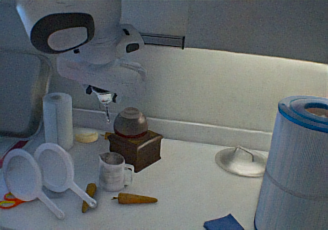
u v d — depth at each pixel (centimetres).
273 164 96.0
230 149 149.1
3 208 106.6
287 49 101.4
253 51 103.1
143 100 152.5
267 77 141.2
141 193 120.0
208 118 151.3
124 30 77.4
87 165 132.8
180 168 135.5
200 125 151.4
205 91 147.1
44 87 146.7
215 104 148.5
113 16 67.6
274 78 140.9
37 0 63.3
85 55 74.0
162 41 140.3
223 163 138.3
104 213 109.4
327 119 87.2
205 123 152.3
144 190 121.6
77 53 80.2
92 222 105.3
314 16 96.9
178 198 118.9
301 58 101.8
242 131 149.6
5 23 148.3
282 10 97.6
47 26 61.5
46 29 61.7
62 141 138.7
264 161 141.0
